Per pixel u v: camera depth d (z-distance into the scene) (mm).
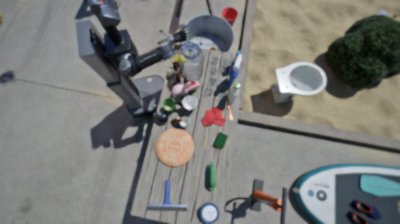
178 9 2414
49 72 2310
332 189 1811
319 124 2137
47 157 2035
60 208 1899
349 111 2179
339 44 2074
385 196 1790
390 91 2246
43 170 1999
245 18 2431
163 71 2313
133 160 2029
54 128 2121
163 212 1170
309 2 2601
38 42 2425
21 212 1889
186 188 1208
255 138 2094
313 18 2529
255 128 2124
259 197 1738
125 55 1136
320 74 1894
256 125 2146
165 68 2324
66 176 1983
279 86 1842
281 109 2185
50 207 1902
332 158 2035
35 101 2208
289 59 2361
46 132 2109
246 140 2088
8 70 2317
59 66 2332
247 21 2405
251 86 2262
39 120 2146
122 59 1135
